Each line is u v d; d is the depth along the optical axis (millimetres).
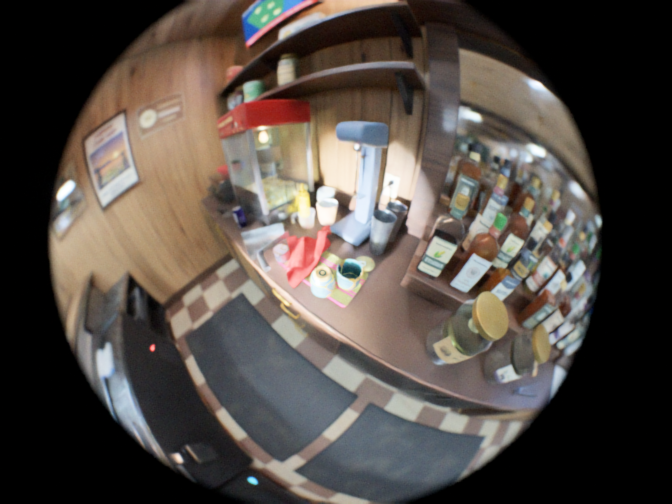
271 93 519
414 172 588
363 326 417
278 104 480
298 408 681
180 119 688
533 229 217
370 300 484
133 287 728
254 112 431
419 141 494
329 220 778
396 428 475
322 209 730
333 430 536
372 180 600
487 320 175
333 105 619
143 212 755
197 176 1112
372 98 491
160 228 958
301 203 815
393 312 443
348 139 434
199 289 1457
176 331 995
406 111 422
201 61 442
